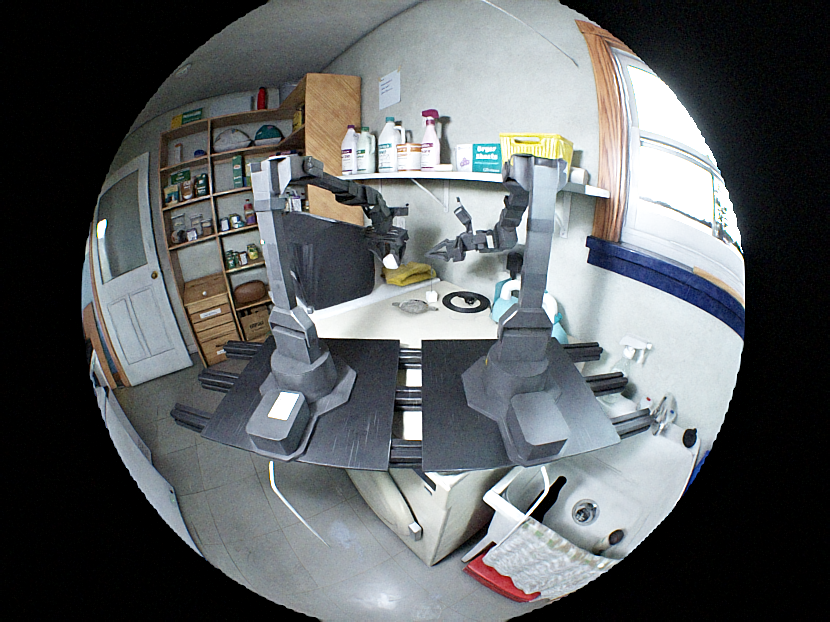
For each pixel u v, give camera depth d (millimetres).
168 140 1357
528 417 405
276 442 362
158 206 1583
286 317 458
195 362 2076
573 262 770
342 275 965
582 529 537
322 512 1075
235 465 1235
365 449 416
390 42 1030
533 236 410
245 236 2260
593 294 740
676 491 307
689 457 372
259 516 971
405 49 981
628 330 663
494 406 490
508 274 990
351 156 1322
